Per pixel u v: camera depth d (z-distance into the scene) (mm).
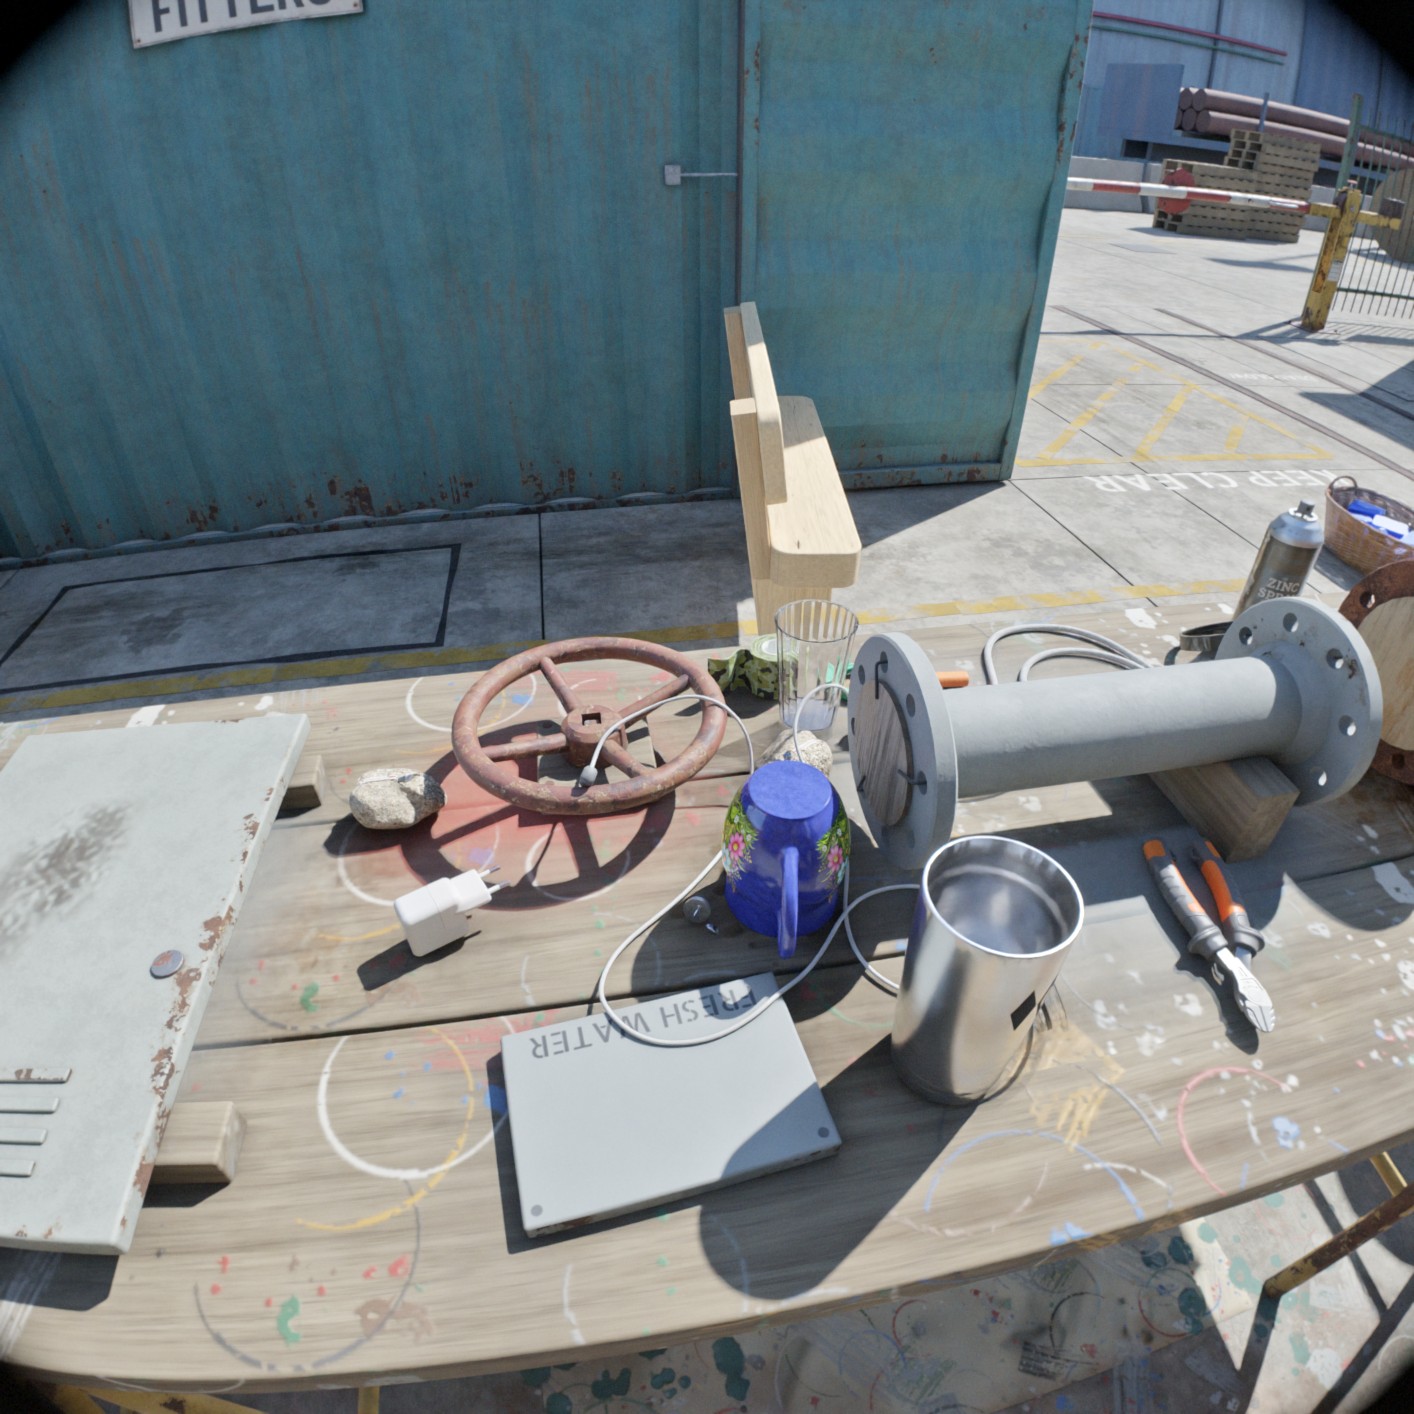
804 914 634
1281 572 913
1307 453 3772
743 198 2548
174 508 2904
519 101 2358
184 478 2865
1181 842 721
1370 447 3905
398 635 2434
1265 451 3763
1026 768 635
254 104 2221
